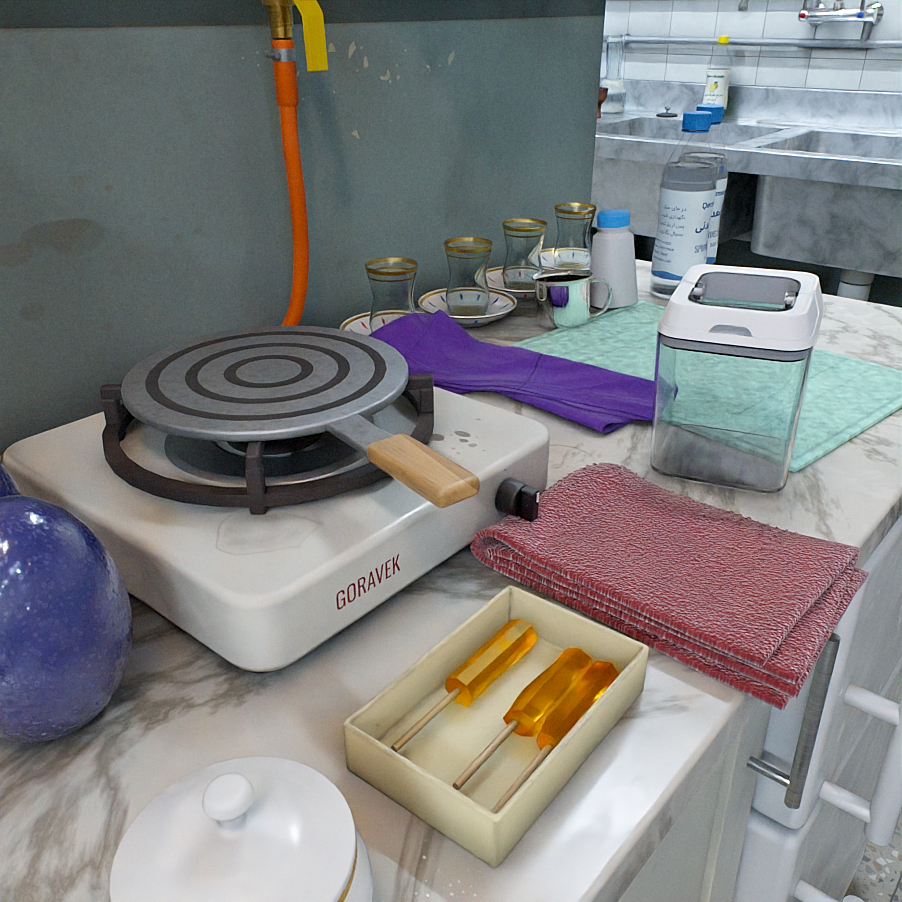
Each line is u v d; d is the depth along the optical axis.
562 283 0.962
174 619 0.497
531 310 1.056
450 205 1.064
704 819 0.693
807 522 0.627
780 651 0.478
